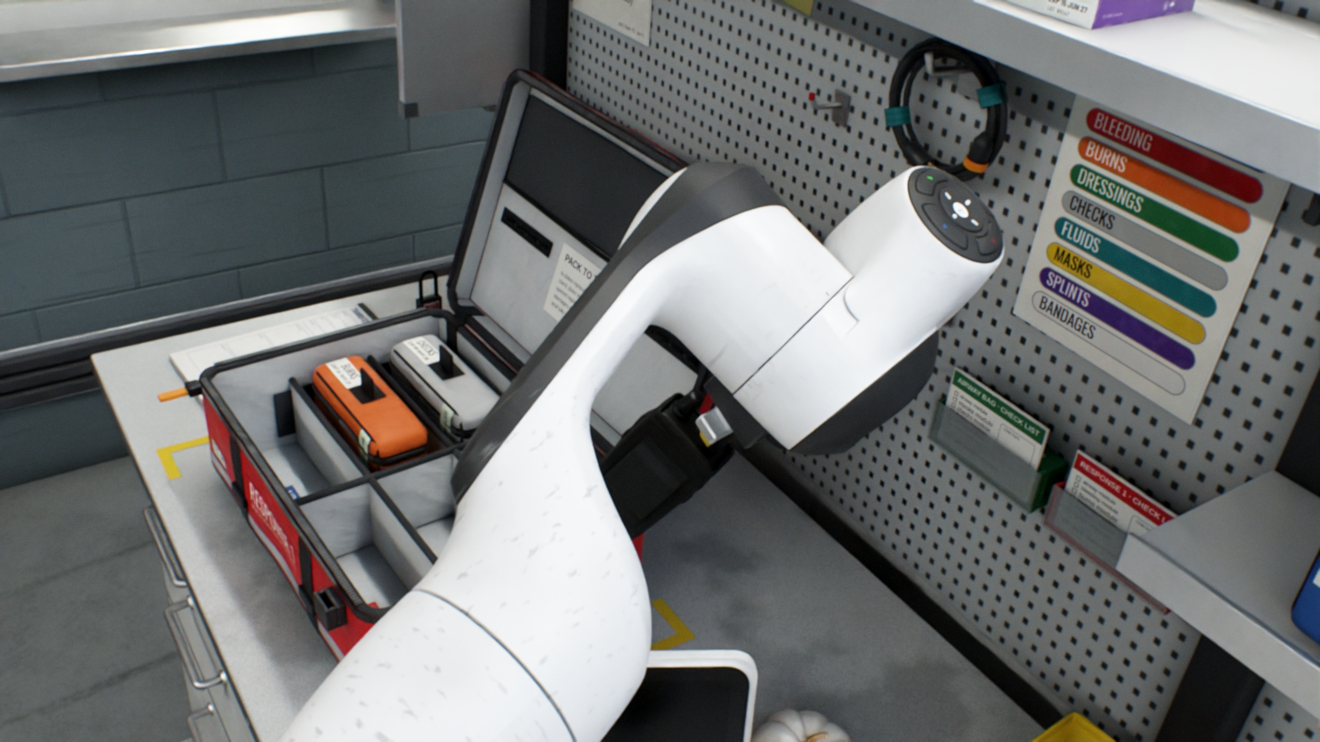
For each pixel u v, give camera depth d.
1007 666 1.403
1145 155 1.008
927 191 0.652
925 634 1.326
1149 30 0.812
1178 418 1.047
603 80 1.741
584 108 1.342
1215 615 0.795
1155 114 0.720
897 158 1.264
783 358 0.627
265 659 1.225
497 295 1.529
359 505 1.321
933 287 0.642
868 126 1.290
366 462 1.360
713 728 1.056
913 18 0.866
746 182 0.645
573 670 0.499
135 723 2.234
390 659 0.488
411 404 1.441
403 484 1.346
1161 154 0.995
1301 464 0.916
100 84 2.453
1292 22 0.859
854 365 0.624
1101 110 1.034
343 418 1.397
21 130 2.412
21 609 2.456
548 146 1.439
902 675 1.271
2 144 2.405
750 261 0.628
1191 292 1.003
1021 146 1.120
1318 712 0.748
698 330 0.646
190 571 1.325
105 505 2.747
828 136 1.349
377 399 1.397
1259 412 0.980
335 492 1.291
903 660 1.290
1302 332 0.932
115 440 2.867
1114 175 1.039
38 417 2.731
